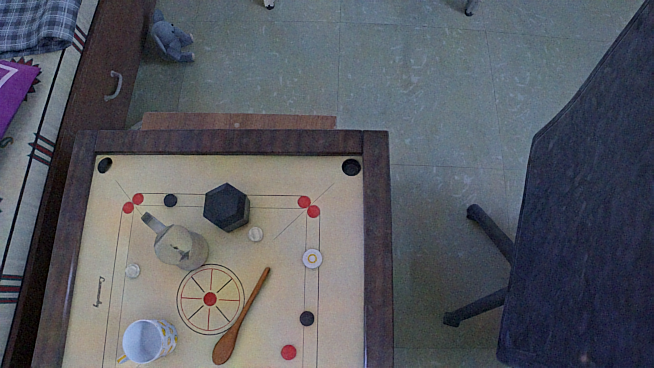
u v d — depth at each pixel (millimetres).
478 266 1249
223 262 811
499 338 714
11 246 851
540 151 767
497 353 705
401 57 1487
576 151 608
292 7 1568
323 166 871
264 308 783
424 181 1338
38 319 940
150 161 881
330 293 790
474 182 1334
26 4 1013
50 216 984
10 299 850
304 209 843
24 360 893
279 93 1446
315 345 760
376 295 770
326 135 874
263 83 1460
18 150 898
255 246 821
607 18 1548
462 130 1393
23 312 880
